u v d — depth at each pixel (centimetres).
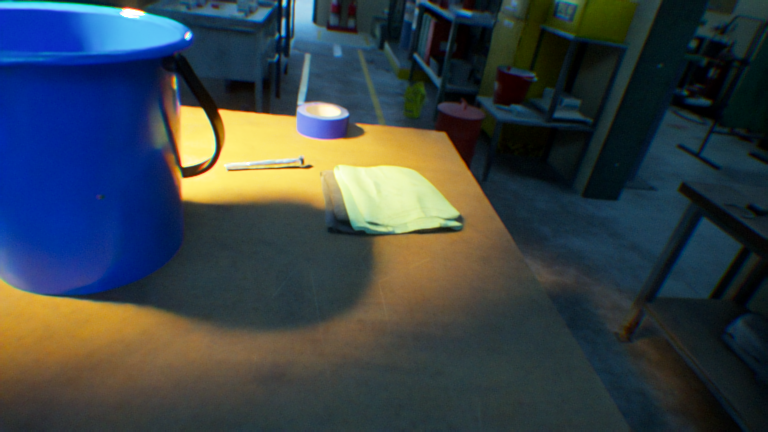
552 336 54.1
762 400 127.3
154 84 44.0
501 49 315.1
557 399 46.0
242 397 41.2
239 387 42.0
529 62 295.1
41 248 44.8
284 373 44.1
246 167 80.0
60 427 36.2
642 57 238.5
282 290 54.5
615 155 268.0
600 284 202.4
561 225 246.3
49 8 52.6
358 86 436.1
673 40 234.6
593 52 282.8
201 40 182.6
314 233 66.1
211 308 50.3
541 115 279.1
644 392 150.4
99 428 36.7
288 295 53.9
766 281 165.8
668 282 211.7
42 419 36.5
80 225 44.7
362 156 93.2
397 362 47.4
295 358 45.9
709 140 452.9
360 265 61.0
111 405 38.6
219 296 52.1
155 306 49.3
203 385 41.7
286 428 39.2
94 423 37.0
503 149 329.0
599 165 270.5
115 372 41.4
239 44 184.9
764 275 160.5
